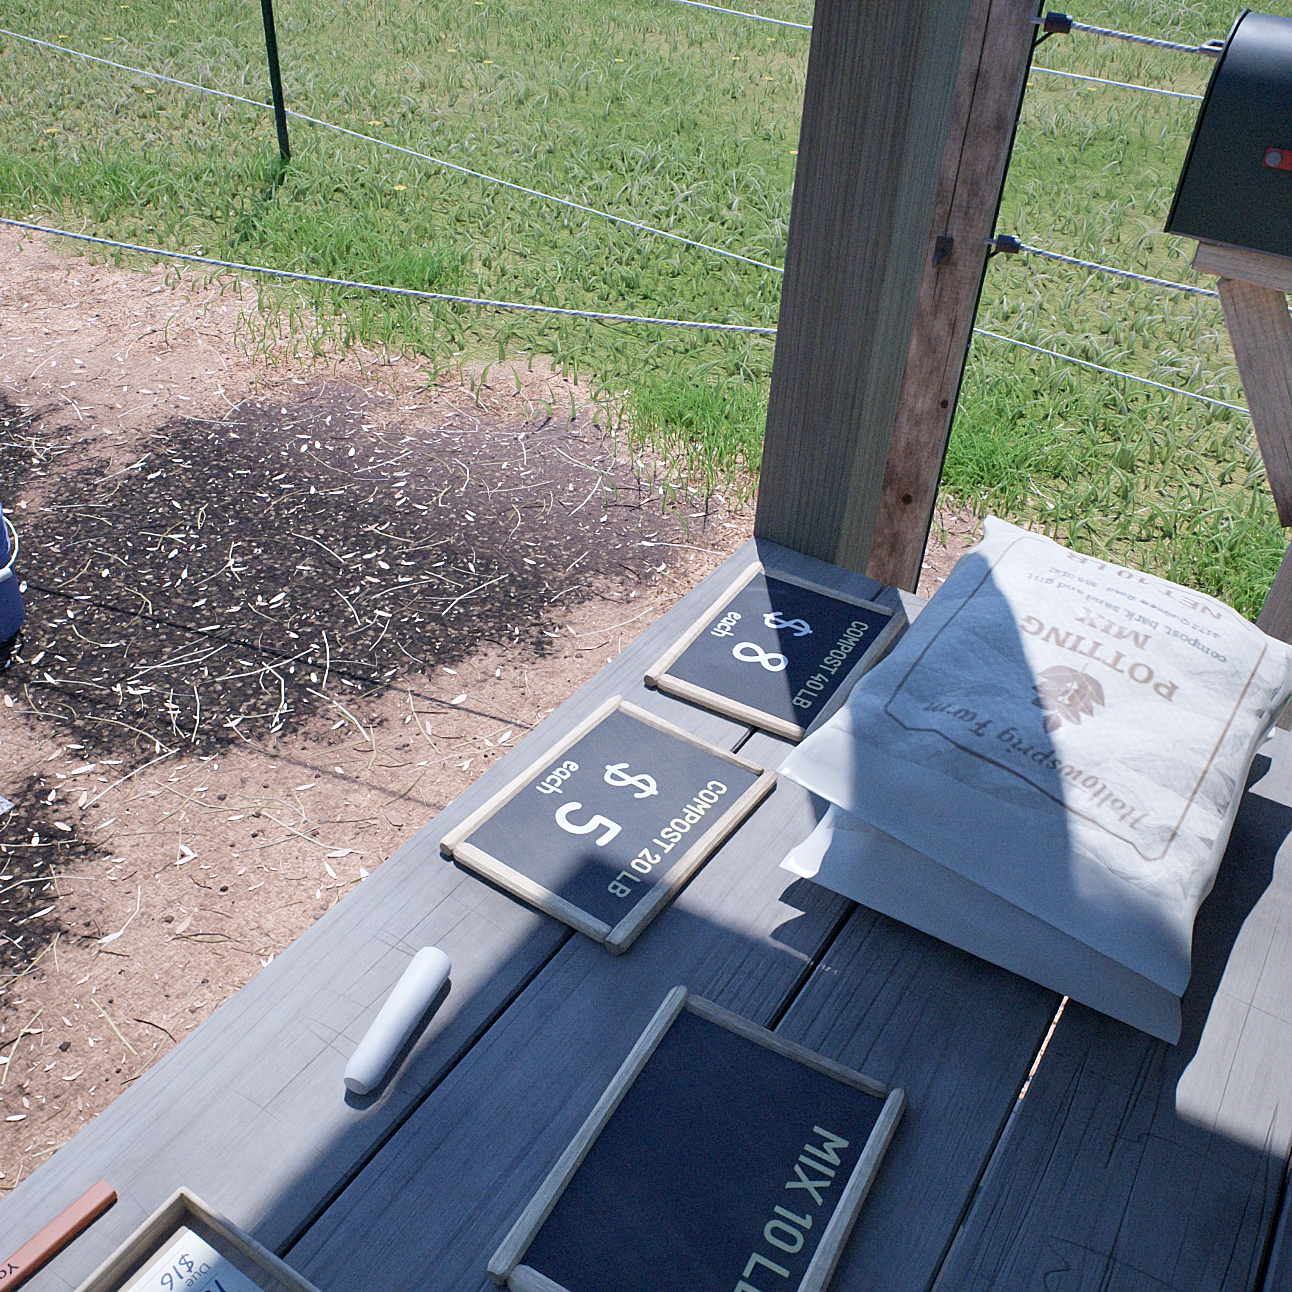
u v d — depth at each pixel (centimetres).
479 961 76.9
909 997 76.3
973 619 81.7
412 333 351.4
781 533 116.8
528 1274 60.8
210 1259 61.1
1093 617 82.3
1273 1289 63.0
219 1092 68.9
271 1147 66.5
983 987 77.2
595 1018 74.0
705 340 364.0
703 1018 73.5
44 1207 63.3
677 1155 66.5
